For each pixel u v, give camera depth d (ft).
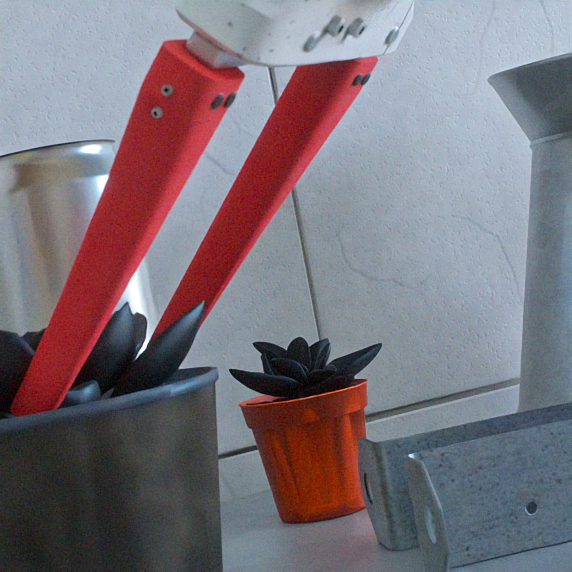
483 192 2.485
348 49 1.287
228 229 1.509
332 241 2.347
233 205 1.501
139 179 1.191
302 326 2.310
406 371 2.393
